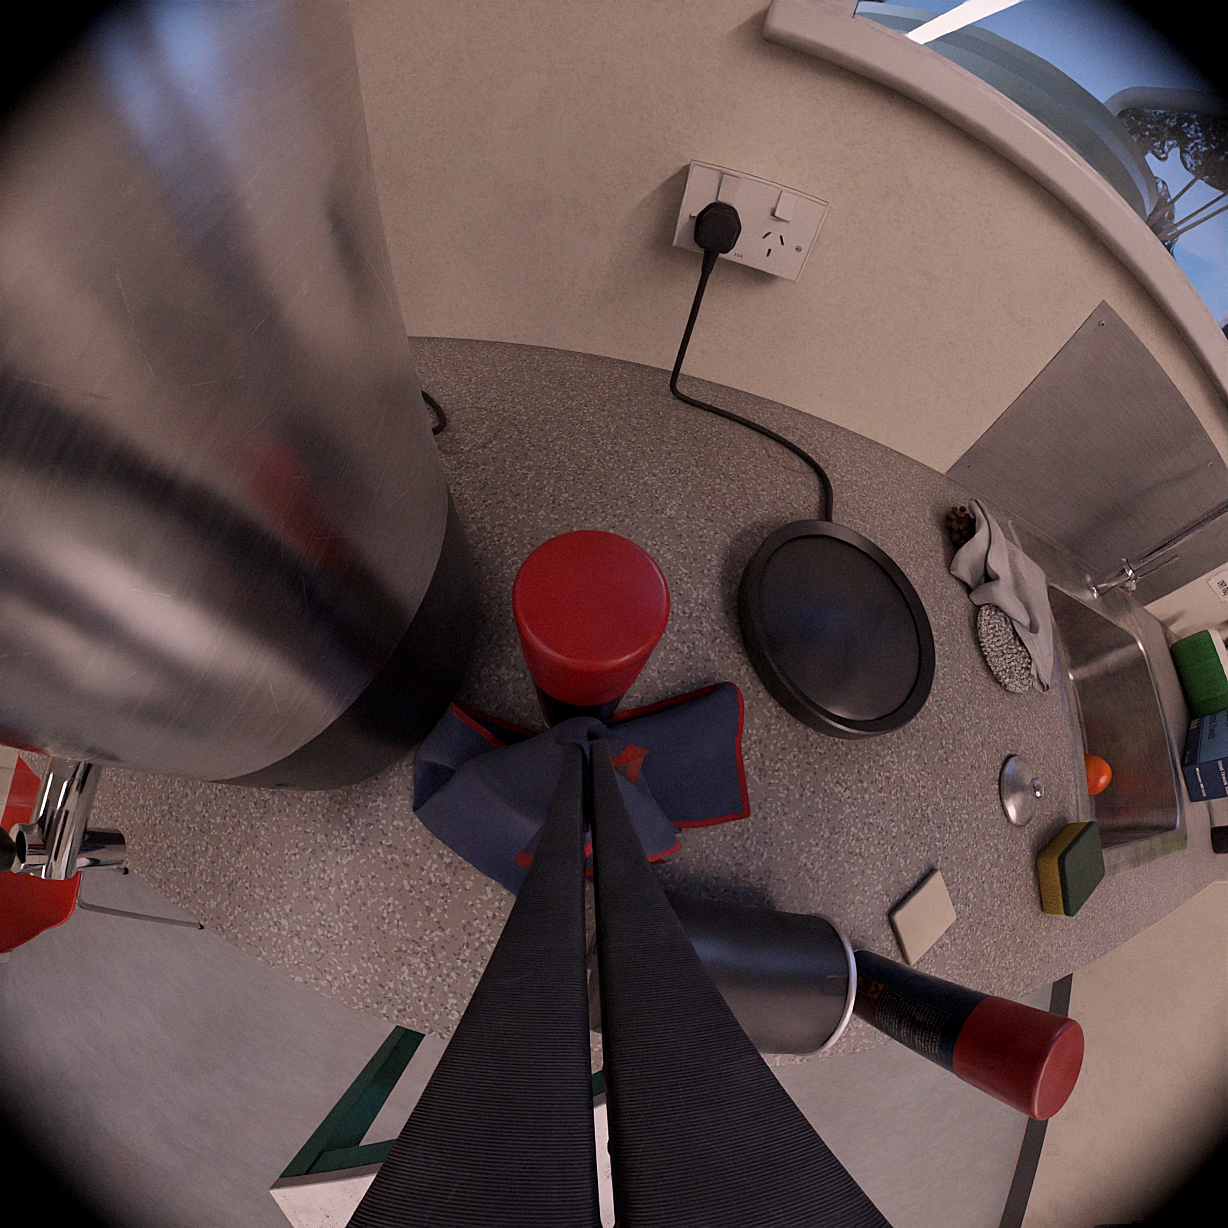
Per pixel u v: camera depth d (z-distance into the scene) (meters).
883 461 0.402
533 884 0.051
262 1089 0.444
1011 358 0.259
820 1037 0.108
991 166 0.123
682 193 0.232
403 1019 0.140
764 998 0.115
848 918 0.194
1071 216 0.118
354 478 0.088
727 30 0.101
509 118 0.178
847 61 0.095
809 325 0.321
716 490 0.329
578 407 0.355
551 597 0.101
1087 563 0.444
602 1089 0.194
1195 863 0.211
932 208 0.177
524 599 0.100
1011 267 0.185
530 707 0.232
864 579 0.292
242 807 0.172
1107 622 0.398
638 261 0.299
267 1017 0.570
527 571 0.103
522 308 0.360
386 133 0.176
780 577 0.278
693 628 0.269
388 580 0.121
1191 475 0.218
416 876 0.180
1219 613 0.350
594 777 0.076
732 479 0.338
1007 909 0.196
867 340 0.314
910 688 0.256
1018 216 0.145
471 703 0.227
